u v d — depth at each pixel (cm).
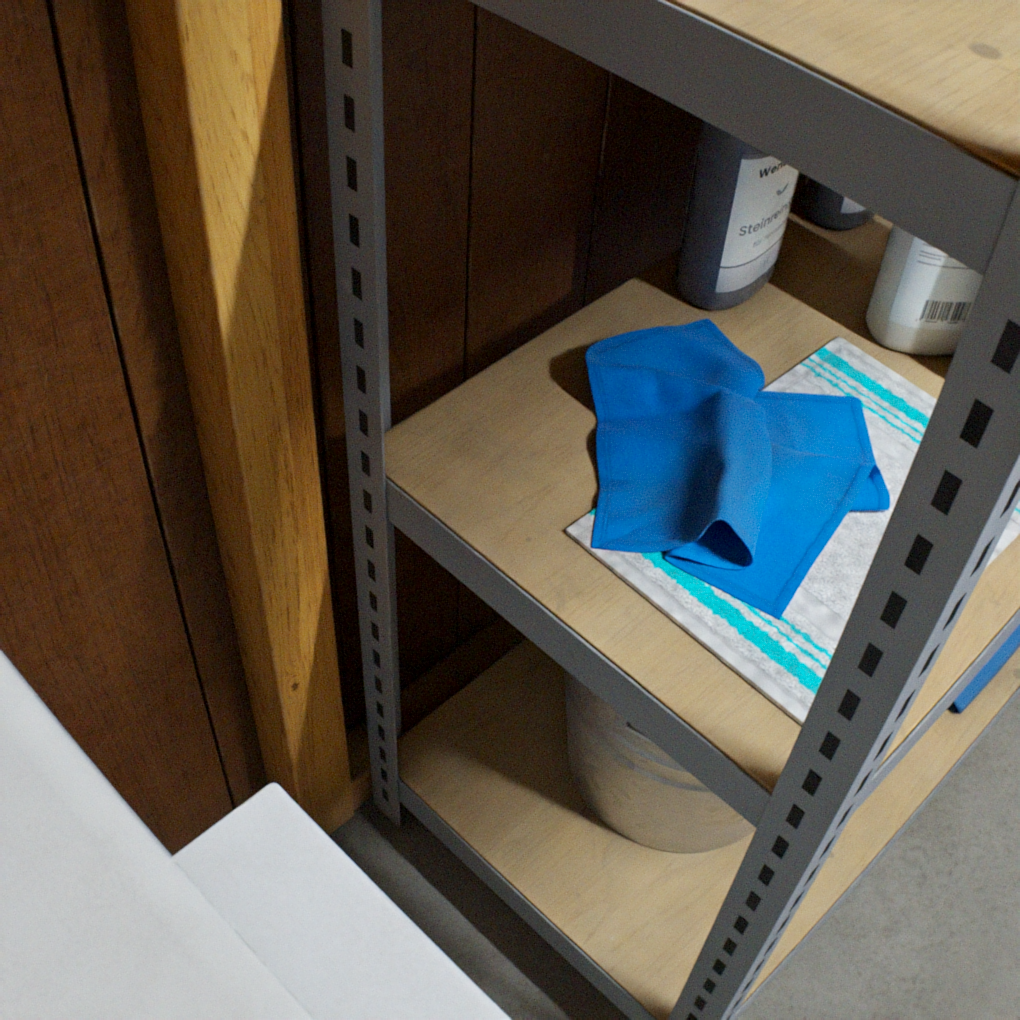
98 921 27.0
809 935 105.7
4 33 54.6
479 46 79.2
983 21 46.0
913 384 91.3
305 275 80.2
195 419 79.9
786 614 76.6
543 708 119.3
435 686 125.7
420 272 88.8
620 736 96.6
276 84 62.0
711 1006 89.3
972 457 45.8
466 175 86.1
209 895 29.5
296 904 29.5
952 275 87.8
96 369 71.6
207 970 26.4
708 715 72.1
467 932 114.3
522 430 86.7
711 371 90.2
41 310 66.1
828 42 43.6
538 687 120.8
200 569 90.0
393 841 120.1
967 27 45.5
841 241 103.4
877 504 81.8
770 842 71.0
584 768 107.9
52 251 64.3
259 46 59.8
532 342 92.8
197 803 108.9
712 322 95.2
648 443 84.6
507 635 130.3
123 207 66.1
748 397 87.9
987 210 40.0
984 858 120.9
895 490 84.0
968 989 111.7
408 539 109.4
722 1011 88.4
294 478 83.0
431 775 113.9
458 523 80.8
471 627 129.0
